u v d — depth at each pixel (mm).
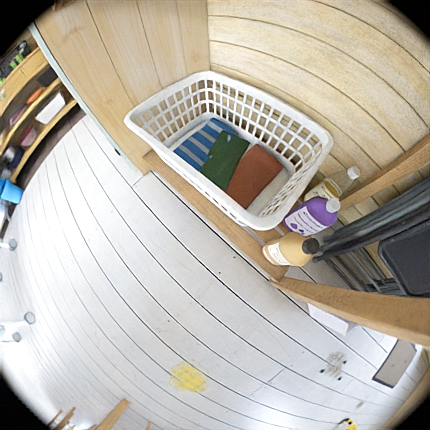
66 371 404
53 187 765
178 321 586
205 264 653
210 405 444
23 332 413
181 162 349
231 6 201
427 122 121
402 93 138
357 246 408
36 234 669
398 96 153
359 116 294
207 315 596
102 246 665
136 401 418
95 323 554
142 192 739
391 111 200
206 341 562
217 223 575
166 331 570
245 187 583
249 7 187
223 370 518
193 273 643
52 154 860
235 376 507
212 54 439
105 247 665
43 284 580
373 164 363
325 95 328
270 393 465
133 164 647
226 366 525
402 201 276
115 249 664
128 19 150
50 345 451
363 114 279
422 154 162
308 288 332
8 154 499
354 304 171
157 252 664
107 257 652
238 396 466
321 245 671
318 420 338
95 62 205
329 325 436
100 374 454
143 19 175
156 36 256
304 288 348
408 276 285
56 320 523
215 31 325
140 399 428
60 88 758
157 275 638
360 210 541
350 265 640
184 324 583
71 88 210
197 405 442
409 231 232
